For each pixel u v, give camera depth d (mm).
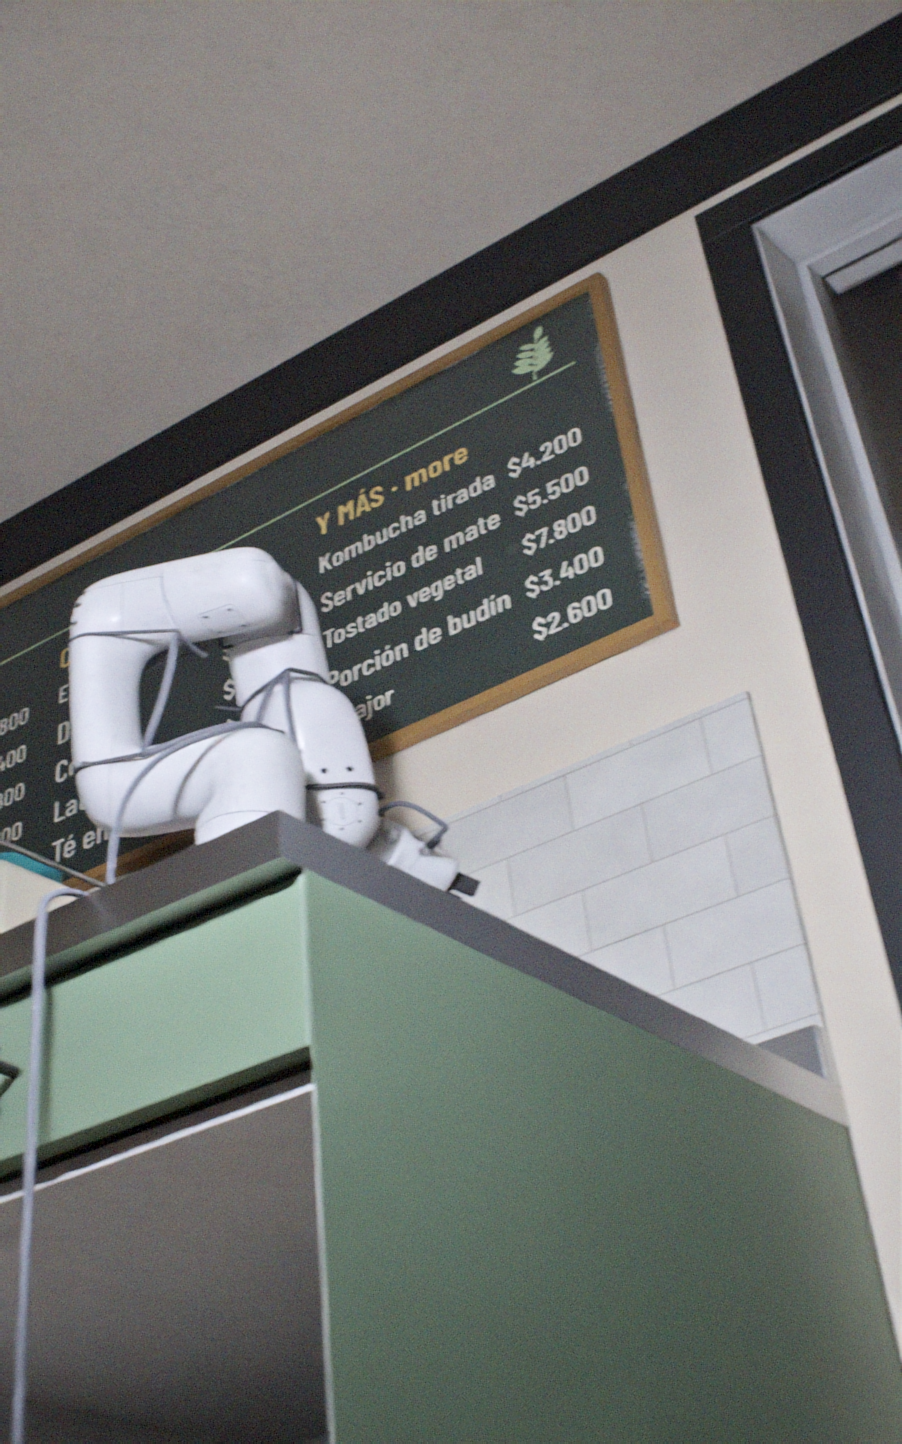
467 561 2344
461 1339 1199
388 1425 1117
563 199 2571
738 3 2348
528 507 2327
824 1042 1757
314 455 2622
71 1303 1523
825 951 1817
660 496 2227
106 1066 1329
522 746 2164
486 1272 1248
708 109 2470
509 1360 1223
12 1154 1341
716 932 1886
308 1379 1710
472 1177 1284
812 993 1793
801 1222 1573
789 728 1965
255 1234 1431
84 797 1716
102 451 2897
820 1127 1675
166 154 2474
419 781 2231
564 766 2114
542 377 2427
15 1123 1354
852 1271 1596
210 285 2653
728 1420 1367
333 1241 1156
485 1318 1225
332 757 1785
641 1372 1319
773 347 2219
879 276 2811
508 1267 1267
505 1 2326
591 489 2279
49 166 2478
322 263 2634
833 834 1874
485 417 2454
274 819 1318
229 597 1781
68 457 2903
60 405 2816
